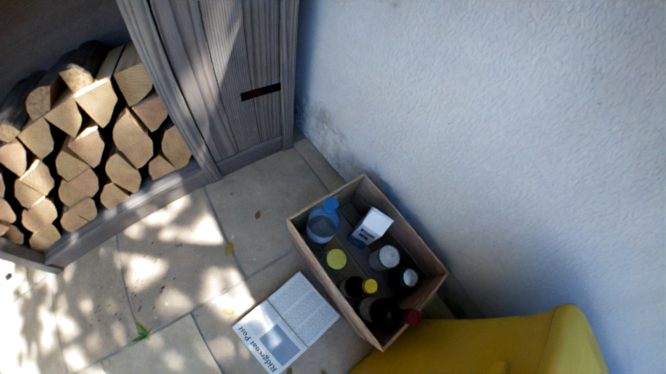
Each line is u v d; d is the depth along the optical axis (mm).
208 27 303
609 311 126
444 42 264
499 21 173
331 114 673
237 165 739
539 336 144
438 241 518
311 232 478
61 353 230
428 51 298
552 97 166
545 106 181
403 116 432
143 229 560
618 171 109
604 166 128
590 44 86
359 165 685
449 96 315
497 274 373
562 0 86
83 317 336
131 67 286
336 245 660
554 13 105
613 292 124
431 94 344
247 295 533
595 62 92
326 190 781
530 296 299
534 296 289
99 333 335
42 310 264
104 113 294
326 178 812
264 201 711
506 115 242
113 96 286
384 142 529
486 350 205
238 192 712
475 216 381
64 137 273
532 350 138
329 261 517
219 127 541
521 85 199
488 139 289
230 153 657
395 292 600
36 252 276
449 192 420
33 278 297
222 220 643
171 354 386
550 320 143
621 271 113
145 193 536
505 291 362
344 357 478
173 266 526
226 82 442
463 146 340
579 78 121
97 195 484
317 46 540
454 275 511
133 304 426
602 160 128
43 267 293
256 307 493
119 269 466
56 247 343
